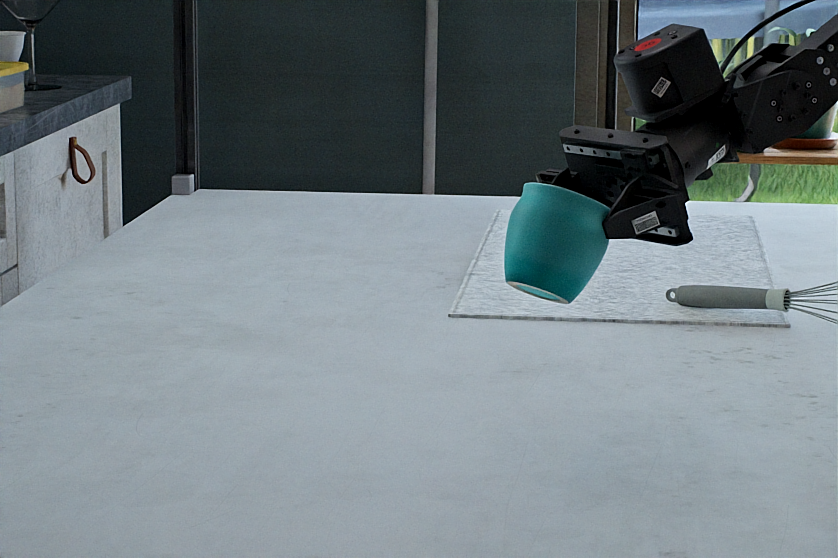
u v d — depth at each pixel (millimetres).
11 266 2810
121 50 4054
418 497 1498
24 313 2120
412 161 4046
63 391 1799
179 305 2166
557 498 1499
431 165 3919
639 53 1598
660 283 2285
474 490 1517
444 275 2342
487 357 1940
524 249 1533
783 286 2293
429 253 2479
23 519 1440
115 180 3393
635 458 1604
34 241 2952
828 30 1663
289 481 1536
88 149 3212
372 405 1760
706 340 2020
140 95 4069
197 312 2132
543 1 3959
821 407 1765
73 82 3286
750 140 1621
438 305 2176
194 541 1395
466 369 1892
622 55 1621
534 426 1696
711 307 2140
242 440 1647
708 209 2830
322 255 2460
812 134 3755
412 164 4047
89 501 1483
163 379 1845
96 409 1739
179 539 1399
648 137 1564
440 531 1421
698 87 1605
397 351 1962
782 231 2656
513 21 3972
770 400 1787
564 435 1669
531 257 1529
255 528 1424
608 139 1583
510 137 4018
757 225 2677
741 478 1553
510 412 1740
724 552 1381
